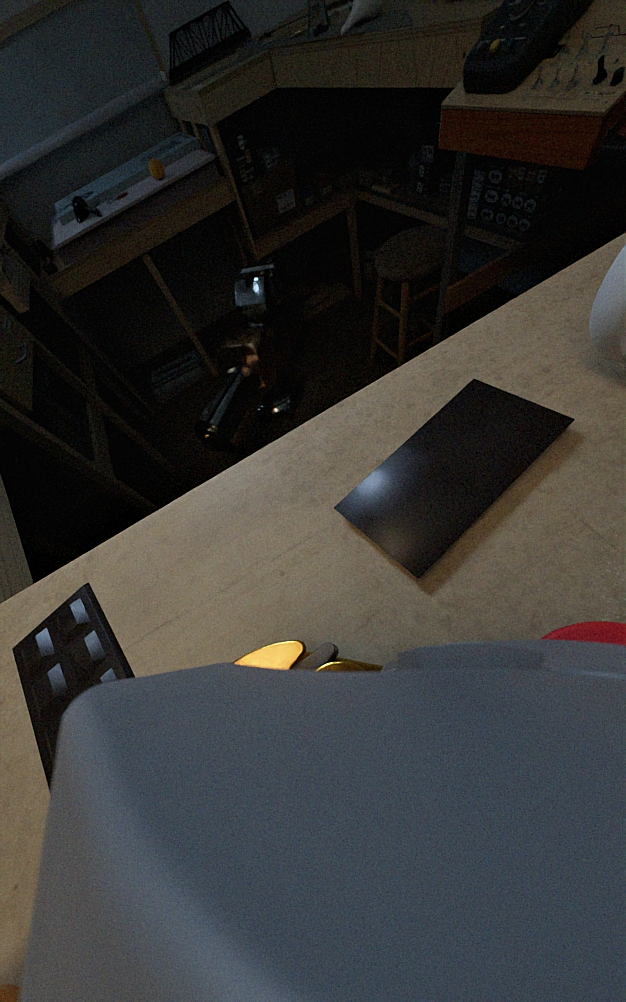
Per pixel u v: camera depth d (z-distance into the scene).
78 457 0.917
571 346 0.200
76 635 0.192
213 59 1.543
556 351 0.201
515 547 0.153
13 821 0.156
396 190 1.472
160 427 2.011
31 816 0.155
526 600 0.142
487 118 0.610
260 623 0.169
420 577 0.159
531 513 0.159
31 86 1.383
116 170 1.588
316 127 1.889
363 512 0.175
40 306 1.924
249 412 1.438
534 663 0.052
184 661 0.171
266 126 1.793
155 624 0.186
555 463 0.168
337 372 1.812
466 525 0.157
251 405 1.455
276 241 1.671
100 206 1.432
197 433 1.351
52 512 1.041
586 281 0.222
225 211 1.718
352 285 2.189
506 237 1.112
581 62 0.514
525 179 0.994
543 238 1.081
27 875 0.143
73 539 1.328
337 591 0.166
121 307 2.108
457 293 1.089
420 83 0.784
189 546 0.206
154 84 1.485
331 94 1.816
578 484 0.159
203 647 0.171
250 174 1.450
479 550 0.157
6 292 0.998
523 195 1.019
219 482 0.225
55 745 0.160
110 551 0.222
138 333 2.265
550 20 0.518
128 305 2.118
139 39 1.416
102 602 0.203
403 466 0.182
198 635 0.175
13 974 0.128
